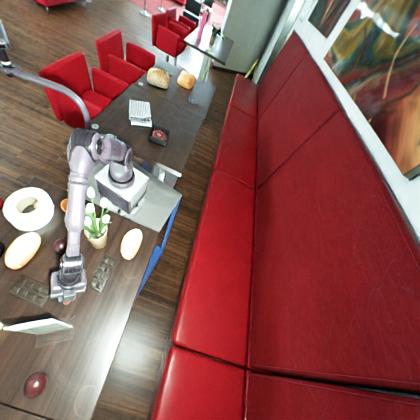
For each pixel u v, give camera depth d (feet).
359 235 2.504
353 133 3.309
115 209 3.092
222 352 3.394
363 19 4.171
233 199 5.498
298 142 4.862
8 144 6.322
